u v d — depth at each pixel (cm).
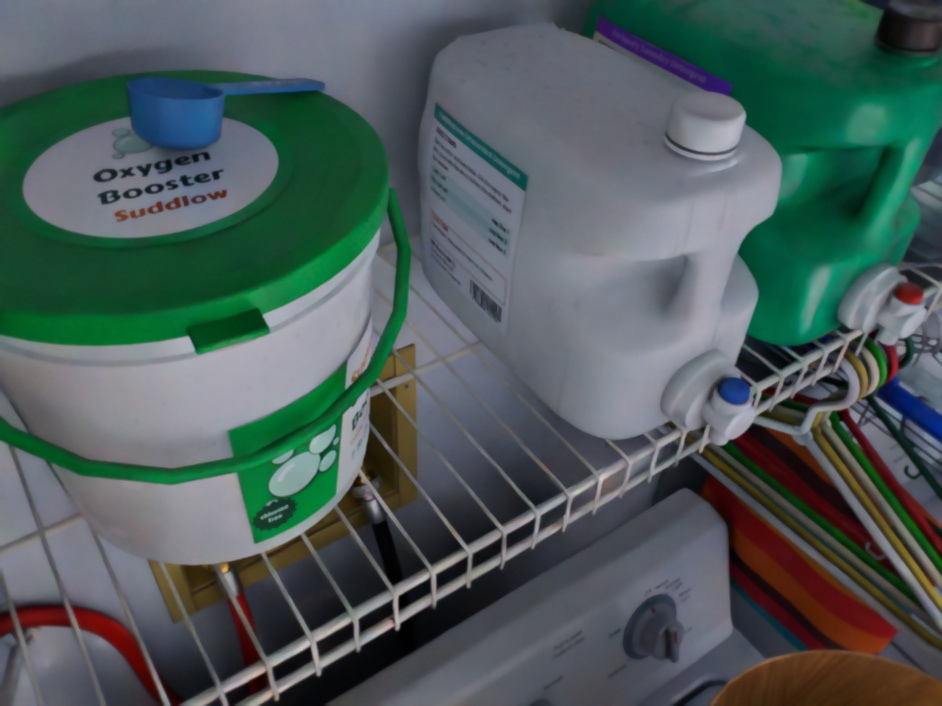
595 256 48.7
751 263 59.0
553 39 57.4
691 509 94.3
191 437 38.5
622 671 90.8
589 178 45.0
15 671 59.4
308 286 35.2
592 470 53.1
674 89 52.0
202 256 34.7
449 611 121.9
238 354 35.5
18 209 36.7
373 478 90.8
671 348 49.5
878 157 61.5
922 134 52.6
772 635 124.0
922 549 70.9
